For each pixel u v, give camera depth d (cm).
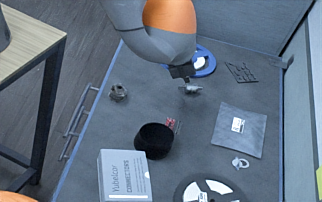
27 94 255.8
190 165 123.1
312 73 137.4
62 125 245.9
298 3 156.5
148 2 107.5
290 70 158.3
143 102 135.6
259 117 140.0
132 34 103.7
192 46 116.2
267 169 127.9
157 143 117.7
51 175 223.2
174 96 140.2
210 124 135.2
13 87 257.1
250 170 126.3
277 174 127.4
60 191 109.2
